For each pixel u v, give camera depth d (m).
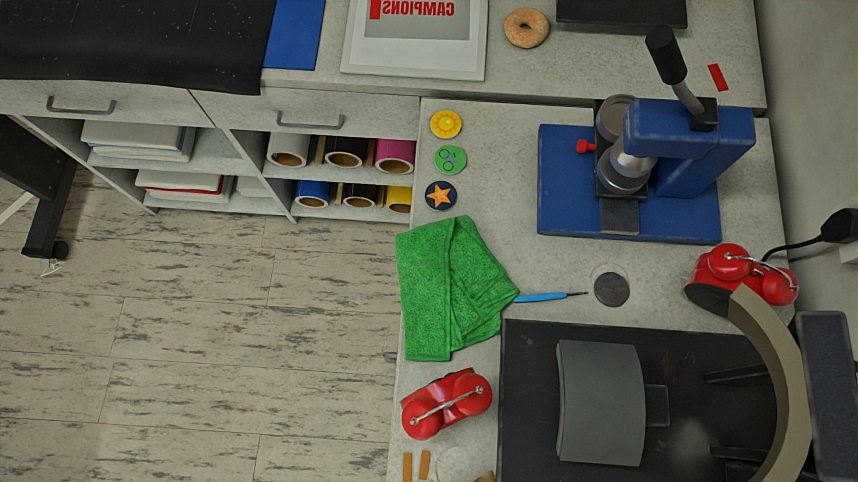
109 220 1.915
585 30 1.090
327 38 1.082
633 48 1.077
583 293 0.919
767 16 1.088
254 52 1.060
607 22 1.037
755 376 0.713
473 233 0.934
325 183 1.770
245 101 1.136
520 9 1.073
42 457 1.675
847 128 0.845
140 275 1.854
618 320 0.908
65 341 1.784
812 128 0.927
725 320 0.909
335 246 1.888
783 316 0.911
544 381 0.838
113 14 1.086
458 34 1.074
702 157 0.796
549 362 0.847
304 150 1.483
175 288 1.840
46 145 1.745
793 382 0.418
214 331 1.795
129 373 1.753
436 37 1.072
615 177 0.904
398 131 1.210
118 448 1.683
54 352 1.773
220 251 1.881
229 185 1.823
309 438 1.693
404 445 0.846
